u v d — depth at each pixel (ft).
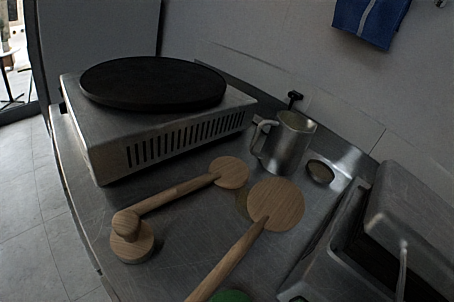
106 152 0.938
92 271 2.844
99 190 1.082
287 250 1.098
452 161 1.150
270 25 1.914
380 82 1.423
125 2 2.306
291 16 1.722
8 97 5.955
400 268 0.477
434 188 1.228
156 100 1.208
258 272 0.957
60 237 3.055
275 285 0.915
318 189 1.605
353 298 0.614
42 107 2.245
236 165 1.479
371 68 1.432
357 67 1.515
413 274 0.559
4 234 2.495
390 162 0.932
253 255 1.031
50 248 2.806
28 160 4.076
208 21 2.448
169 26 3.038
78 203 0.967
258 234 1.076
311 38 1.692
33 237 2.785
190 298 0.727
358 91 1.591
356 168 1.779
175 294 0.776
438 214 0.650
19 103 5.845
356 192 1.156
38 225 3.012
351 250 0.752
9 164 3.716
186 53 2.987
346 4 1.210
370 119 1.492
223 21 2.290
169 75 1.627
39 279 2.295
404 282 0.423
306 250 1.034
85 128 0.946
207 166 1.505
